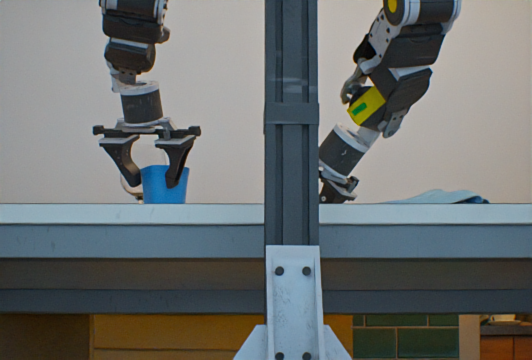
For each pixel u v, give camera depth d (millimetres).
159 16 1864
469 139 2725
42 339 3513
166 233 1837
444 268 2304
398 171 2717
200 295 2631
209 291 2632
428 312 2621
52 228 1840
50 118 2744
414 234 1832
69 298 2634
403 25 1823
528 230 1831
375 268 2303
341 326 2846
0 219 1833
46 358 3505
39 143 2736
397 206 1829
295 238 1678
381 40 1869
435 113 2735
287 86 1708
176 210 1832
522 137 2724
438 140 2726
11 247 1837
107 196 2717
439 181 2713
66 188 2720
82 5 2780
